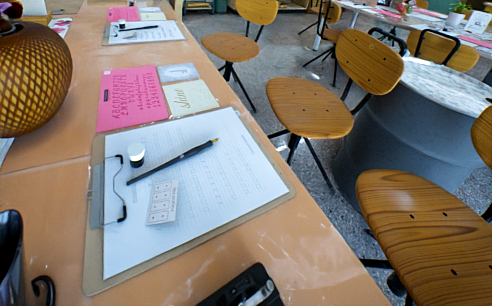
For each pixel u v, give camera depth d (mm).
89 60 691
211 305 231
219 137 464
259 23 1551
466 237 534
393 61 790
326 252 294
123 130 453
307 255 290
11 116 347
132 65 695
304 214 340
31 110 367
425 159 791
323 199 1063
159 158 402
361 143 1013
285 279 264
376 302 250
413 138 806
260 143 463
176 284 251
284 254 289
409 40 1503
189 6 3587
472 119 684
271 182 381
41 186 333
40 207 306
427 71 982
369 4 2255
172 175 374
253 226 318
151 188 349
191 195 346
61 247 268
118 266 255
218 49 1433
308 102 1010
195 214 321
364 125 1012
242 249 290
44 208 306
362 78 928
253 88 1903
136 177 357
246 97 1609
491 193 1154
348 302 248
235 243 296
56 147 399
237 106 571
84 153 396
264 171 400
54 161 374
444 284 445
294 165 1233
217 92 617
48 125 442
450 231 545
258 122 1529
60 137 420
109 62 695
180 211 322
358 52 978
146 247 276
